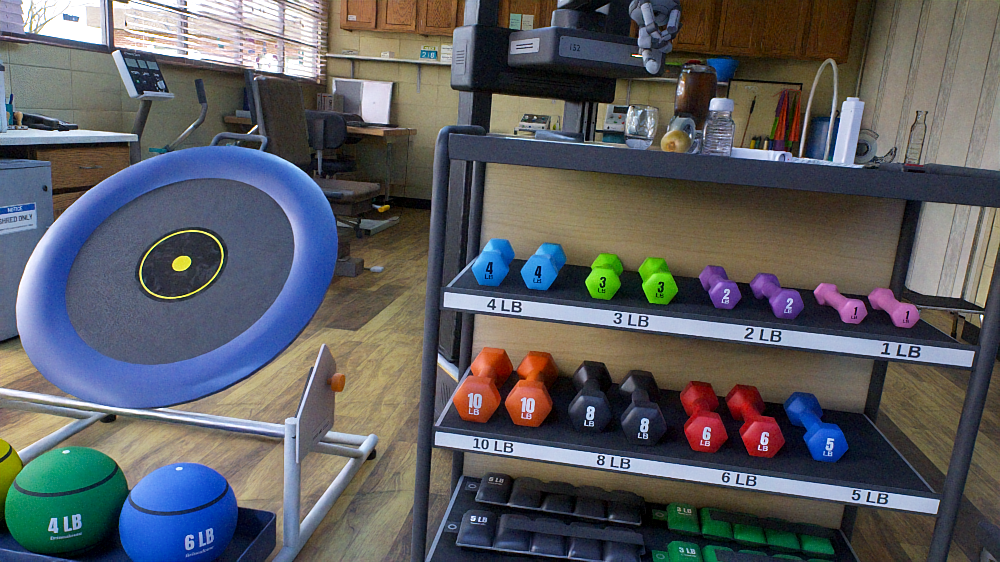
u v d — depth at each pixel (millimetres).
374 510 1783
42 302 1664
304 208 1783
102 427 2100
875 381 1551
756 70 6667
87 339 1626
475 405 1351
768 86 6398
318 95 6918
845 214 1500
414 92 7151
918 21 5554
